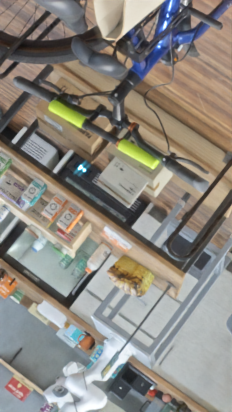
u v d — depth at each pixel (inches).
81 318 206.88
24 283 208.76
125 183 160.21
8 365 218.27
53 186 152.53
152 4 72.81
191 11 88.95
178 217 210.83
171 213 187.25
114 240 156.22
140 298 208.16
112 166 160.53
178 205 187.74
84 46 79.99
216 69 130.52
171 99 152.10
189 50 91.45
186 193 187.83
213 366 203.29
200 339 205.20
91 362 223.52
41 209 166.86
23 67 190.95
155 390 220.02
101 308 181.32
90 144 158.73
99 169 220.92
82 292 208.64
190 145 156.69
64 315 209.79
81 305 207.73
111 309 208.18
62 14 67.58
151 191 164.88
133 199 159.81
